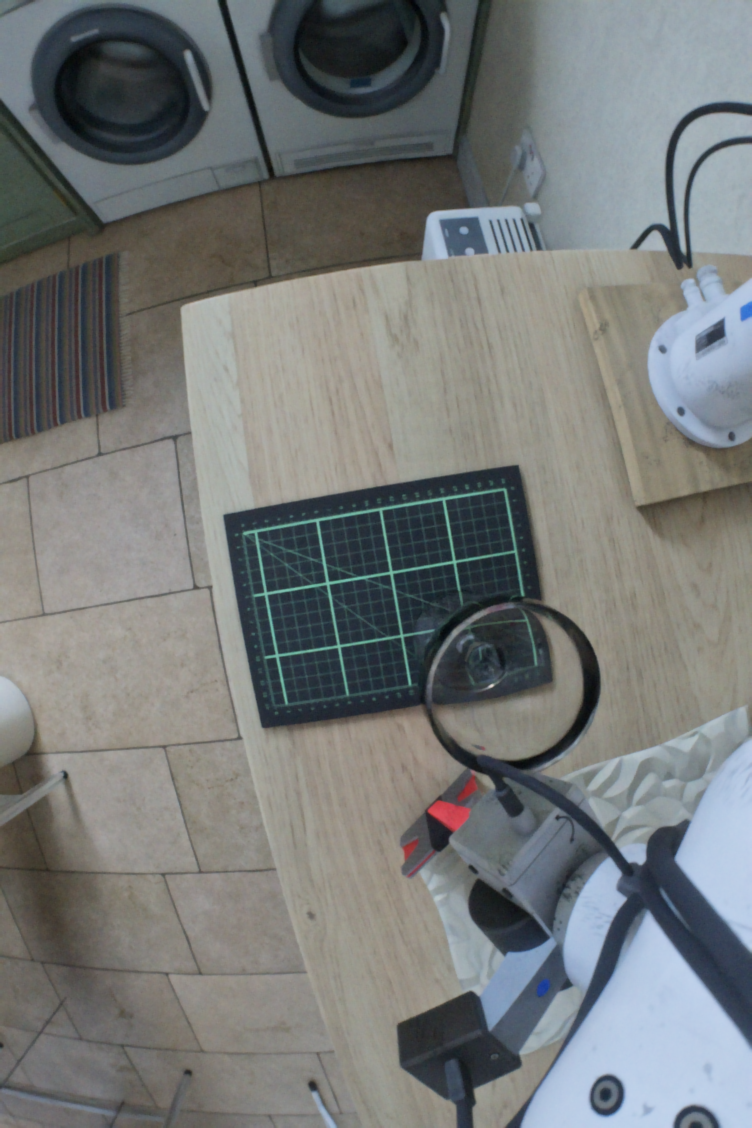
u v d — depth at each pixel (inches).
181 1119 48.35
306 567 13.56
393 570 13.56
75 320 48.00
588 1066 2.44
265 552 13.56
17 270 48.34
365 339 13.69
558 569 13.69
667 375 12.60
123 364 48.19
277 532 13.56
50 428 48.28
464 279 13.69
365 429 13.69
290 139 42.10
